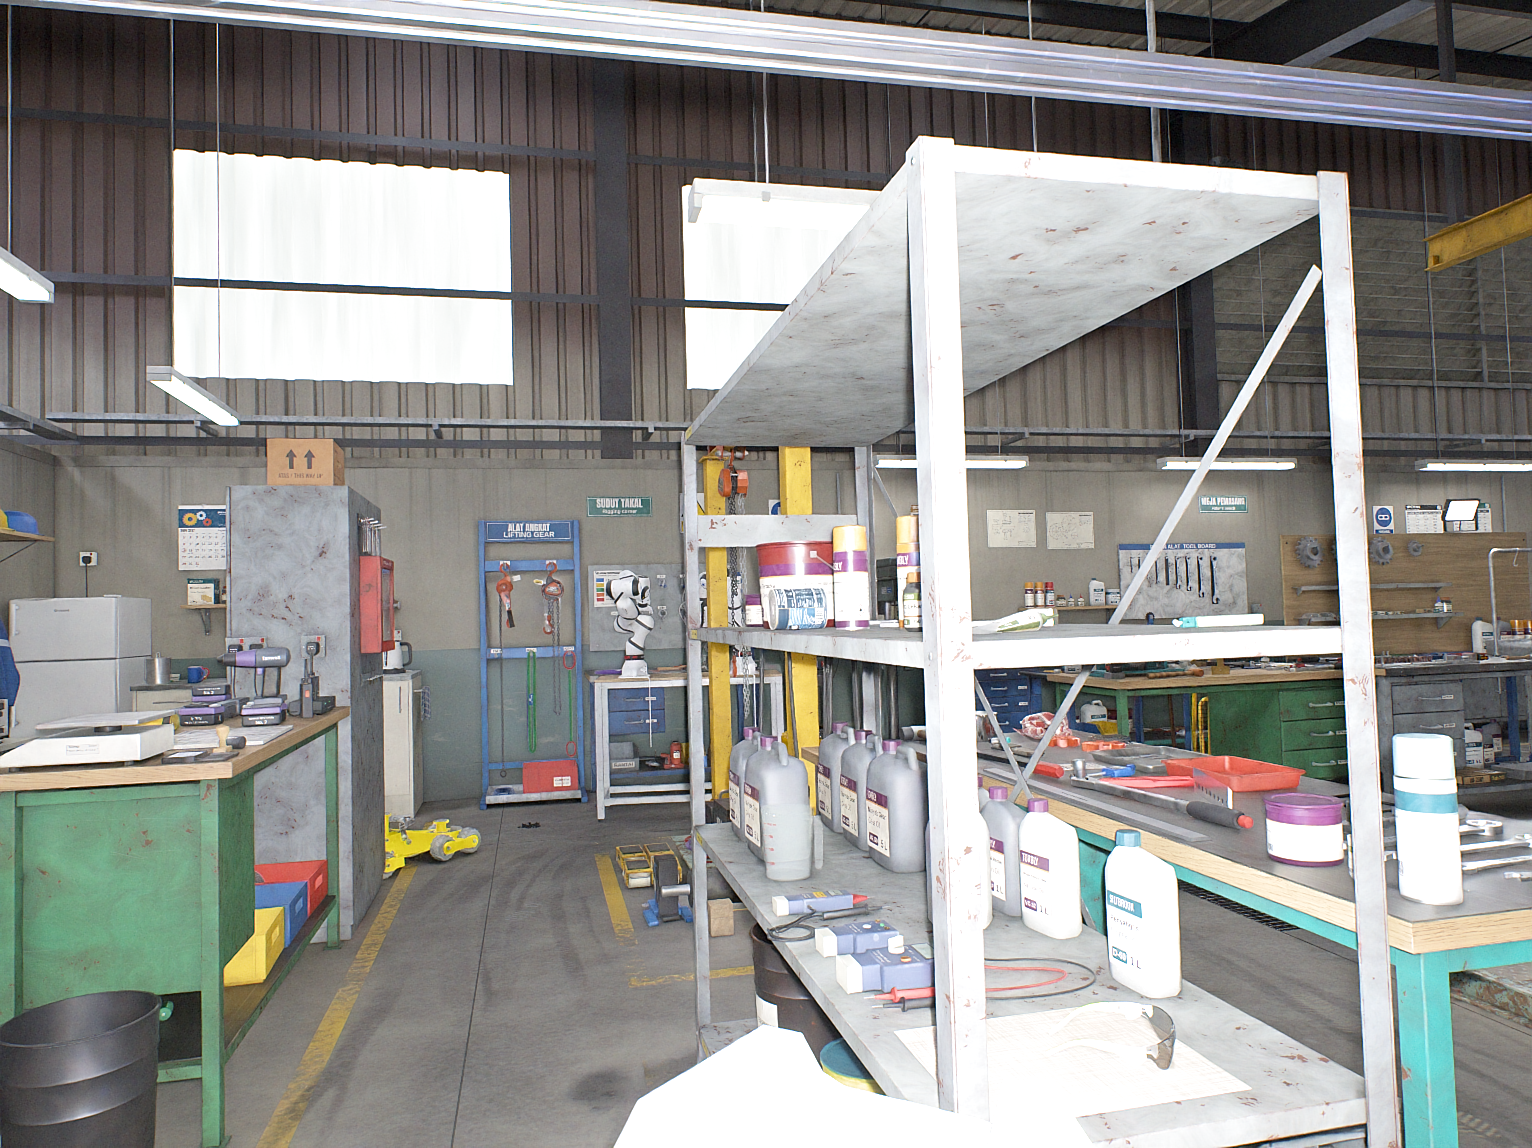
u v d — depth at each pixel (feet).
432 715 22.944
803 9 26.571
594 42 1.564
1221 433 4.695
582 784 23.471
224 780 8.186
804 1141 0.634
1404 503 29.388
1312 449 29.212
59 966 7.792
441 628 23.078
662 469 24.423
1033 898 5.850
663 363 25.479
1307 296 4.162
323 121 23.787
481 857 17.272
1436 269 20.936
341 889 12.954
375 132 24.128
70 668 19.387
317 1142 7.905
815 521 9.482
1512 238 19.227
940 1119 0.621
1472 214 31.501
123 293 22.634
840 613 6.321
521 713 23.396
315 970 11.851
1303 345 29.907
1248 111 1.847
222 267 23.131
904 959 5.023
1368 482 29.132
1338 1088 3.870
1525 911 3.957
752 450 25.367
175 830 8.021
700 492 24.611
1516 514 30.308
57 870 7.820
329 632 13.066
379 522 15.887
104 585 21.542
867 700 9.502
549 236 24.877
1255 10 26.582
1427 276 30.885
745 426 8.370
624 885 15.205
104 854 7.898
